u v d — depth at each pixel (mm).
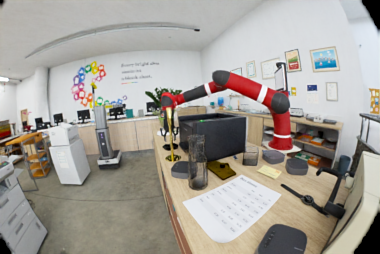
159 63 6378
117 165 2378
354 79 704
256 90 604
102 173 2164
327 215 135
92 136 2839
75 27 2483
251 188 400
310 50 1523
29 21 931
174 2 2630
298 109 1990
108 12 2465
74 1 1446
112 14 2621
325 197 199
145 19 3325
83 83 5314
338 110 1176
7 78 2074
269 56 2728
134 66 6030
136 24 3524
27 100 3960
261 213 271
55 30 2056
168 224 1119
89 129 2794
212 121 634
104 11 2356
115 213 1207
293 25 1690
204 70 6708
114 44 4652
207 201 376
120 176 2120
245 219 268
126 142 3132
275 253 118
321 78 1463
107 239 795
